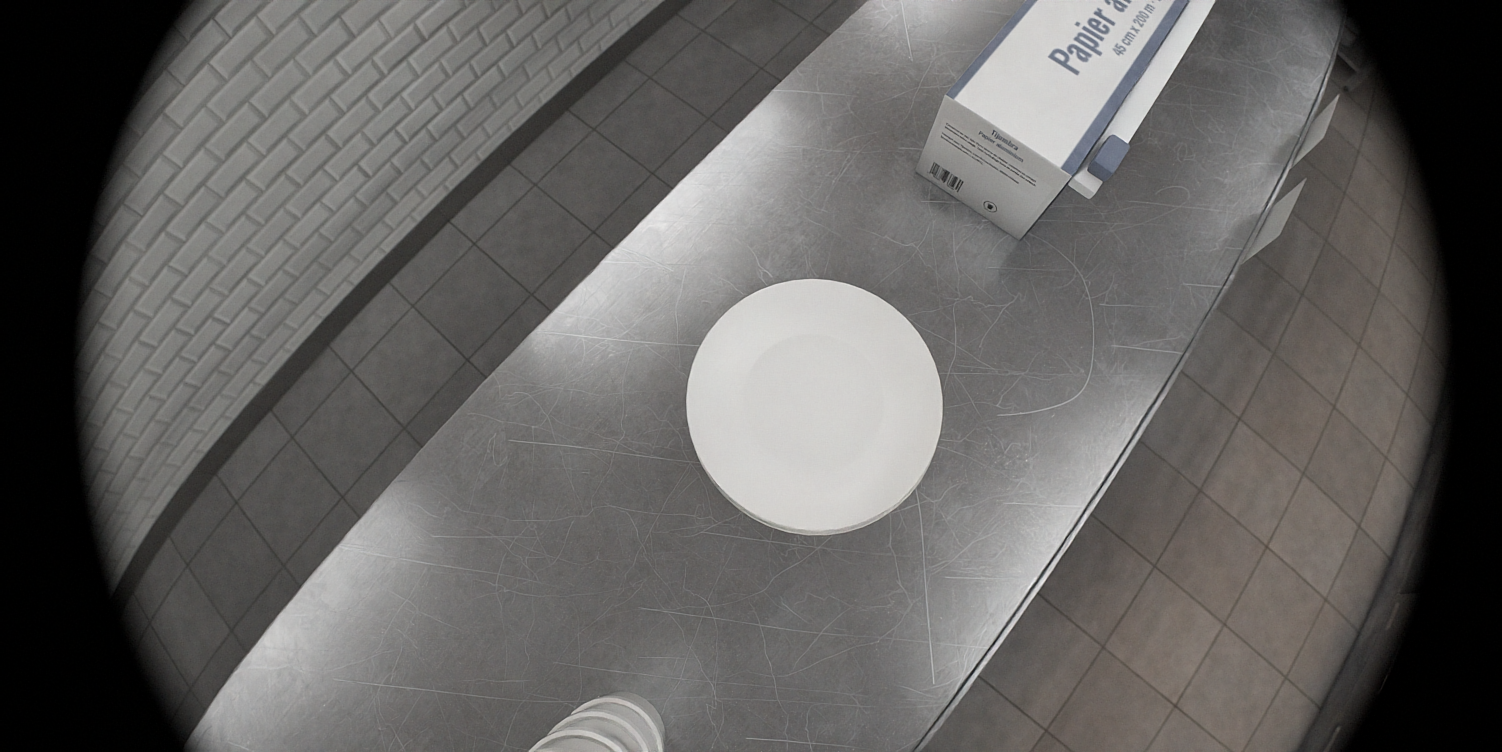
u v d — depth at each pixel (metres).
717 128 2.147
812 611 0.389
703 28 2.268
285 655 0.381
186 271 1.360
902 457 0.365
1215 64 0.503
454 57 1.649
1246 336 1.932
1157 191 0.467
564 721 0.313
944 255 0.453
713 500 0.408
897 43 0.505
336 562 0.398
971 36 0.508
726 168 0.474
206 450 1.752
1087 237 0.457
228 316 1.554
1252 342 1.926
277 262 1.592
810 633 0.386
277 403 1.899
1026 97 0.384
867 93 0.491
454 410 1.889
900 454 0.366
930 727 0.371
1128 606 1.717
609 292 0.447
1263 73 0.502
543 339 0.438
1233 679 1.651
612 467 0.414
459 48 1.641
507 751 0.367
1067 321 0.439
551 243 2.035
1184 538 1.765
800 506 0.358
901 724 0.371
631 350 0.436
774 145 0.479
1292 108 0.492
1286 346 1.922
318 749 0.364
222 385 1.671
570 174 2.104
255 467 1.843
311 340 1.870
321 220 1.633
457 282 2.002
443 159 1.870
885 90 0.492
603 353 0.435
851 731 0.370
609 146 2.132
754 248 0.456
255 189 1.400
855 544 0.400
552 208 2.070
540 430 0.421
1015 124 0.379
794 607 0.390
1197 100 0.492
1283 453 1.827
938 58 0.501
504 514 0.406
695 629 0.387
